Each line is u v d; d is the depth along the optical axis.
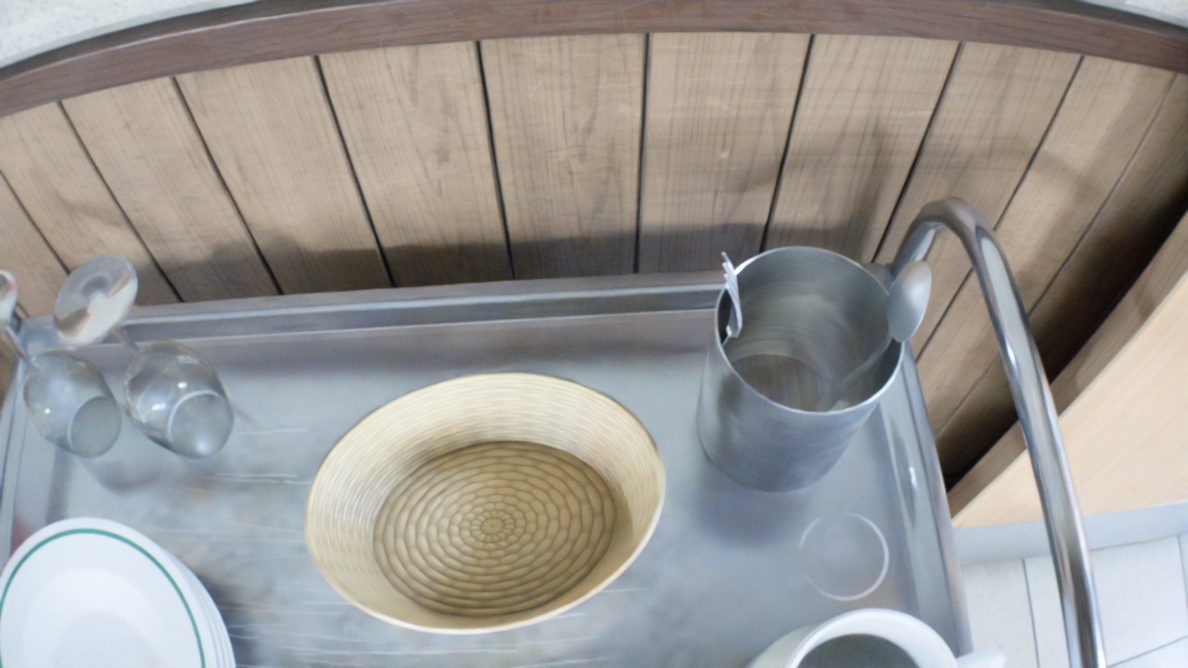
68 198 0.650
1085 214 0.738
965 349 0.967
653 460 0.551
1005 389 1.073
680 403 0.646
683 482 0.614
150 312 0.682
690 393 0.650
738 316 0.481
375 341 0.675
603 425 0.586
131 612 0.512
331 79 0.573
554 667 0.547
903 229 0.757
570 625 0.562
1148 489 1.066
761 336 0.640
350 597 0.502
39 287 0.763
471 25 0.529
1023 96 0.605
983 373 1.026
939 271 0.820
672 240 0.761
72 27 0.499
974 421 1.160
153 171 0.636
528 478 0.611
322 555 0.521
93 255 0.726
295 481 0.614
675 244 0.766
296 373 0.661
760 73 0.590
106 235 0.701
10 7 0.461
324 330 0.681
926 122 0.634
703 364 0.663
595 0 0.517
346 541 0.557
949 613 0.550
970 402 1.101
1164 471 1.002
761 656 0.455
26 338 0.670
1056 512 0.442
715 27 0.539
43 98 0.529
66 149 0.596
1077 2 0.523
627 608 0.568
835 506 0.602
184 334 0.679
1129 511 1.150
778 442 0.529
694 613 0.565
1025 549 1.286
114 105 0.565
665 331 0.678
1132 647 1.246
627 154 0.660
